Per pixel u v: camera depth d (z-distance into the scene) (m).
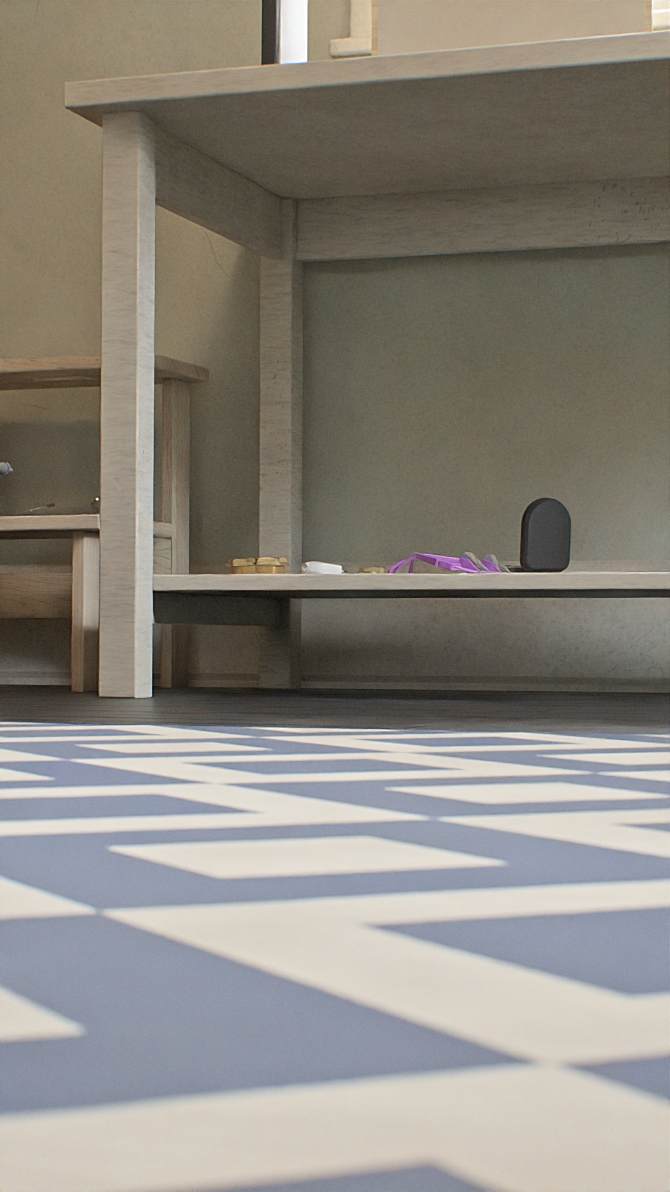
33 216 3.350
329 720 1.927
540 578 2.474
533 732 1.702
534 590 2.500
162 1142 0.293
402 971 0.444
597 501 3.053
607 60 2.370
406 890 0.586
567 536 2.810
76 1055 0.353
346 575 2.550
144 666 2.599
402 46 3.028
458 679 3.088
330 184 3.009
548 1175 0.276
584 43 2.378
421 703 2.442
